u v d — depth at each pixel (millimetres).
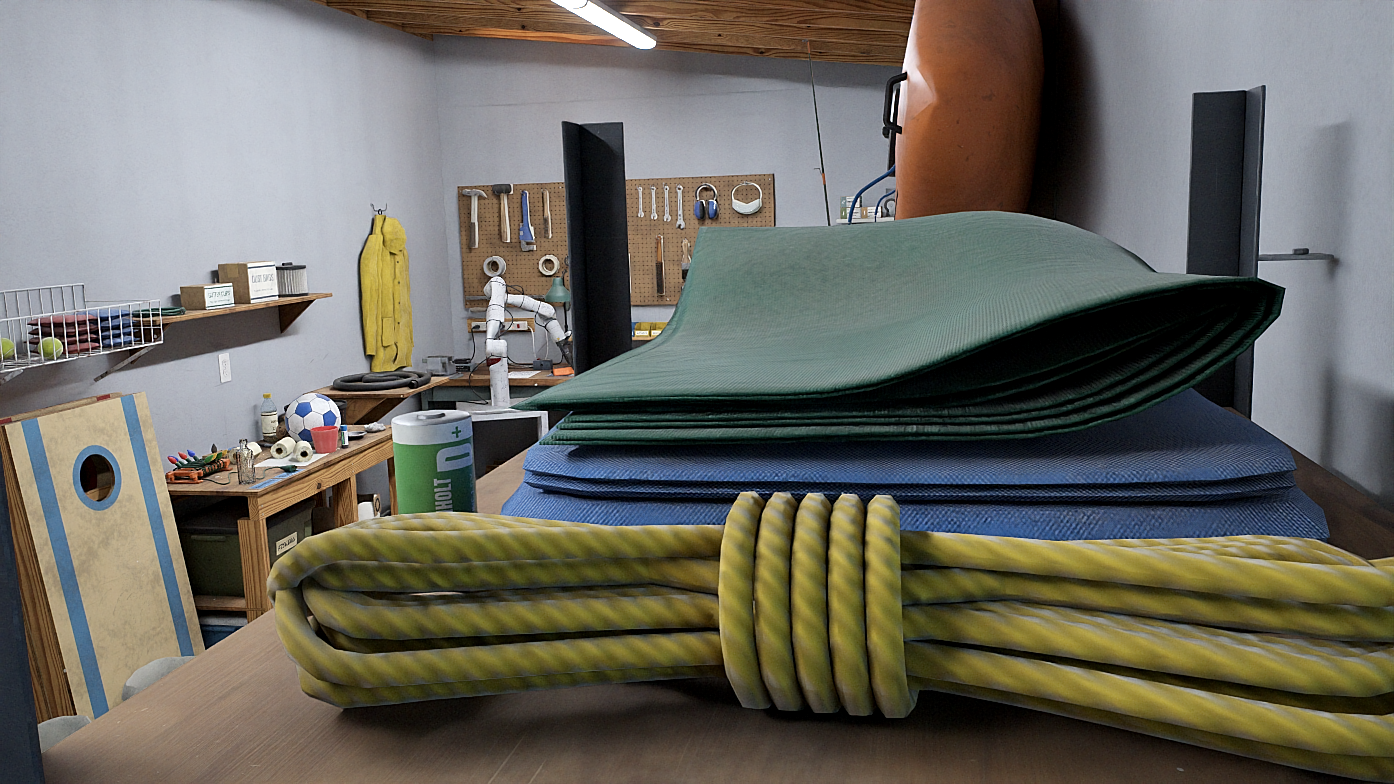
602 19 4593
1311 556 314
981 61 1579
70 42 3760
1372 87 671
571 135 813
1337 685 264
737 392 421
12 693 275
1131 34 1434
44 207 3647
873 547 302
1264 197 882
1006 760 297
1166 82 1231
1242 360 752
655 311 6566
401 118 6160
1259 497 394
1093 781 284
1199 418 456
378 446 4797
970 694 315
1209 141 750
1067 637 291
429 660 314
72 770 309
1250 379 738
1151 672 290
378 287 5722
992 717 322
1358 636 271
